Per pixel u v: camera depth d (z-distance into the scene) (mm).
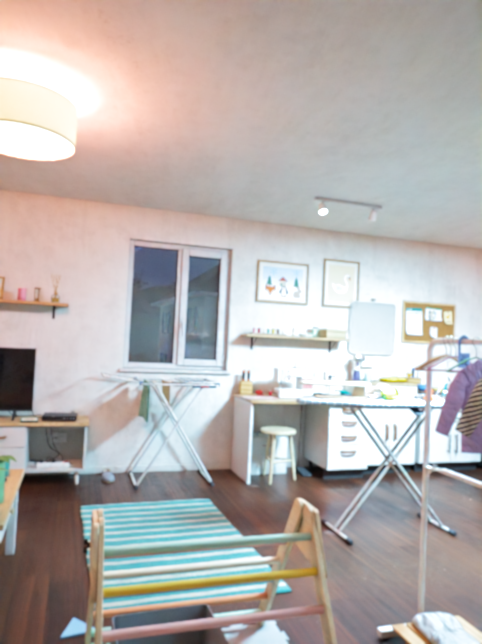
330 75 2266
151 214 4802
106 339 4657
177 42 2069
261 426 5099
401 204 4258
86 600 2414
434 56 2080
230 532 3323
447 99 2432
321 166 3437
